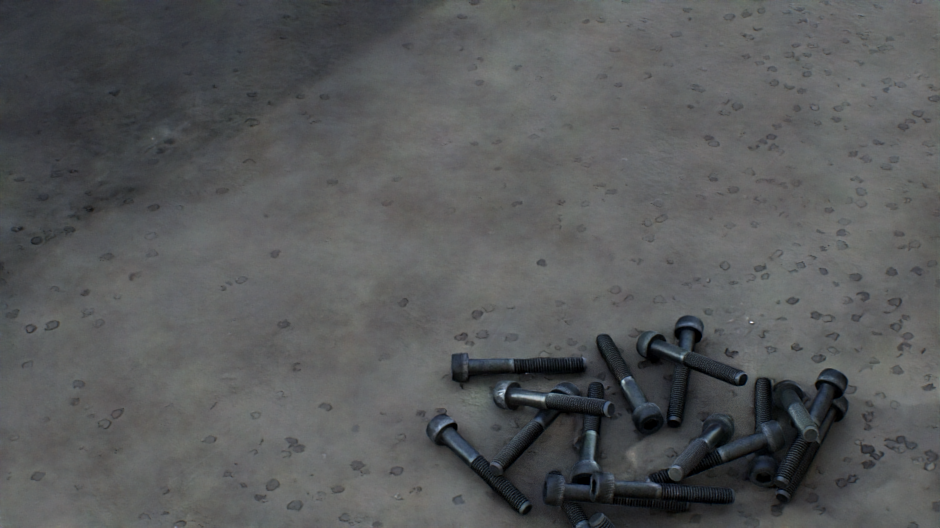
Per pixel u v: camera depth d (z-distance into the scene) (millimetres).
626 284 580
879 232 595
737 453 514
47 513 518
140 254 598
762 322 566
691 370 552
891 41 672
